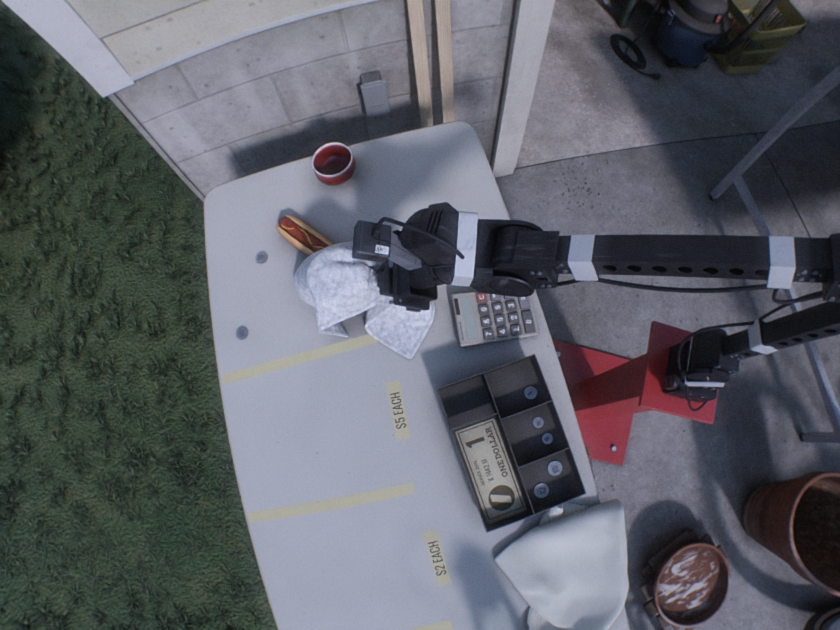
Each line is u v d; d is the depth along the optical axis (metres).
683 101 1.813
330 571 0.668
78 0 0.630
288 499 0.703
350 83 1.090
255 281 0.812
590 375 1.467
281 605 0.650
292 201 0.857
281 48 0.908
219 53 0.856
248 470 0.717
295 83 1.032
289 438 0.732
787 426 1.388
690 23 1.580
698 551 1.207
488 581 0.658
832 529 1.118
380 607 0.649
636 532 1.323
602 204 1.657
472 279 0.516
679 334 0.822
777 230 1.617
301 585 0.661
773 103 1.825
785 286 0.348
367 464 0.718
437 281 0.584
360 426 0.736
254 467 0.719
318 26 0.879
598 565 0.642
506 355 0.762
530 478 0.675
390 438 0.729
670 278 1.567
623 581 0.621
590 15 1.988
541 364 0.756
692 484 1.357
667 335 0.823
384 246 0.521
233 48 0.858
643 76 1.856
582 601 0.629
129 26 0.695
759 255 0.346
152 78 0.843
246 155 1.237
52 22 0.641
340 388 0.754
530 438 0.693
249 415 0.744
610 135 1.750
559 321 1.534
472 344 0.750
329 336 0.779
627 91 1.825
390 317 0.782
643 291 1.556
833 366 1.442
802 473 1.334
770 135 1.204
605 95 1.816
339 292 0.637
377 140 0.891
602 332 1.519
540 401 0.708
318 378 0.760
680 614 1.150
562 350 1.494
